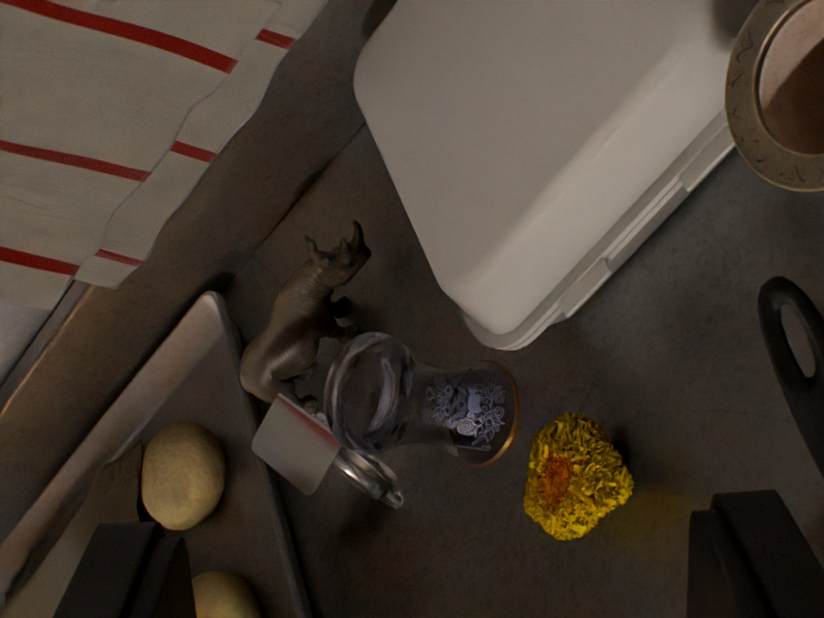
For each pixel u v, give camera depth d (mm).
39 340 995
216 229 931
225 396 961
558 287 658
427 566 764
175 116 784
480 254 652
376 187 864
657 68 583
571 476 643
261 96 809
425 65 712
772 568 96
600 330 692
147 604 99
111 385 1047
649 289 671
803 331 594
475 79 678
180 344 991
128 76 743
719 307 634
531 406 722
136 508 998
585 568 671
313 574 846
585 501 639
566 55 628
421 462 784
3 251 832
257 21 734
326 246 897
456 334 779
